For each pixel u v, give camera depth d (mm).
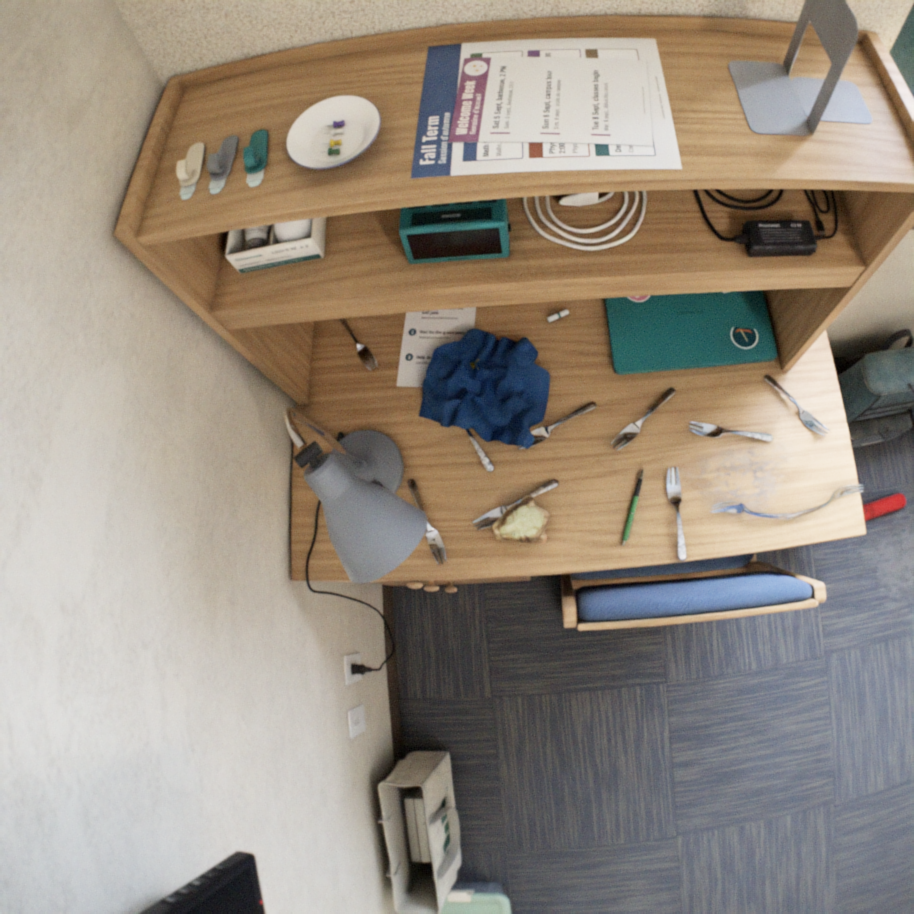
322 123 636
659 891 1404
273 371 998
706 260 813
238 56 673
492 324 1218
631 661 1677
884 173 630
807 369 1188
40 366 471
